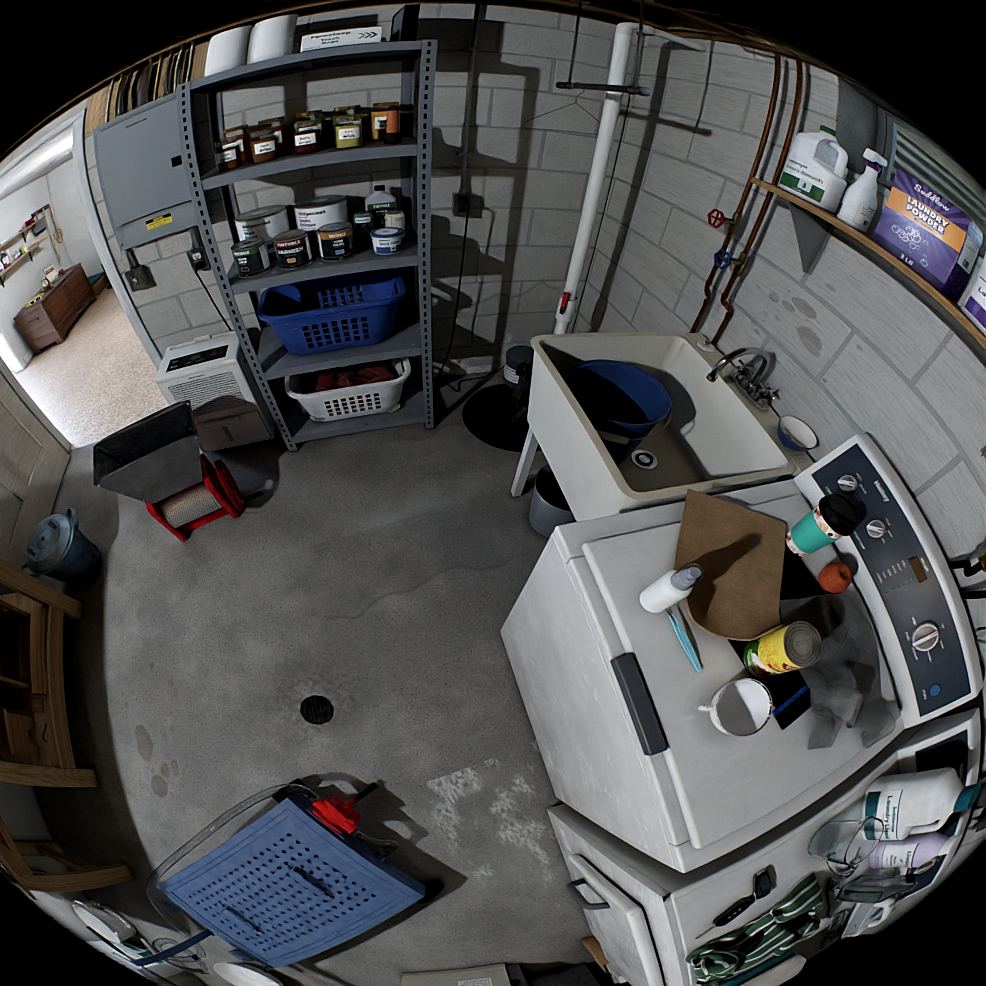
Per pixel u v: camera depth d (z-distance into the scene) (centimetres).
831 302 71.8
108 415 202.2
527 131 103.5
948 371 47.8
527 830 112.2
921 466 62.1
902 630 56.1
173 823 98.4
